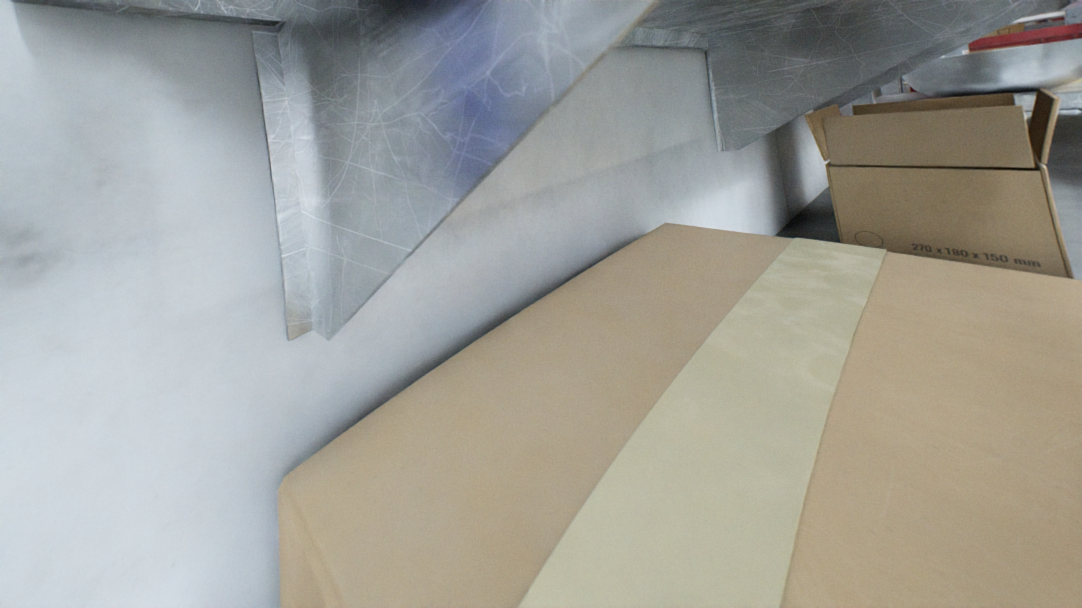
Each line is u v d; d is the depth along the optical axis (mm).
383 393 254
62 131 174
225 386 203
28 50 171
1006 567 142
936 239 692
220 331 202
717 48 674
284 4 213
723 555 140
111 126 183
